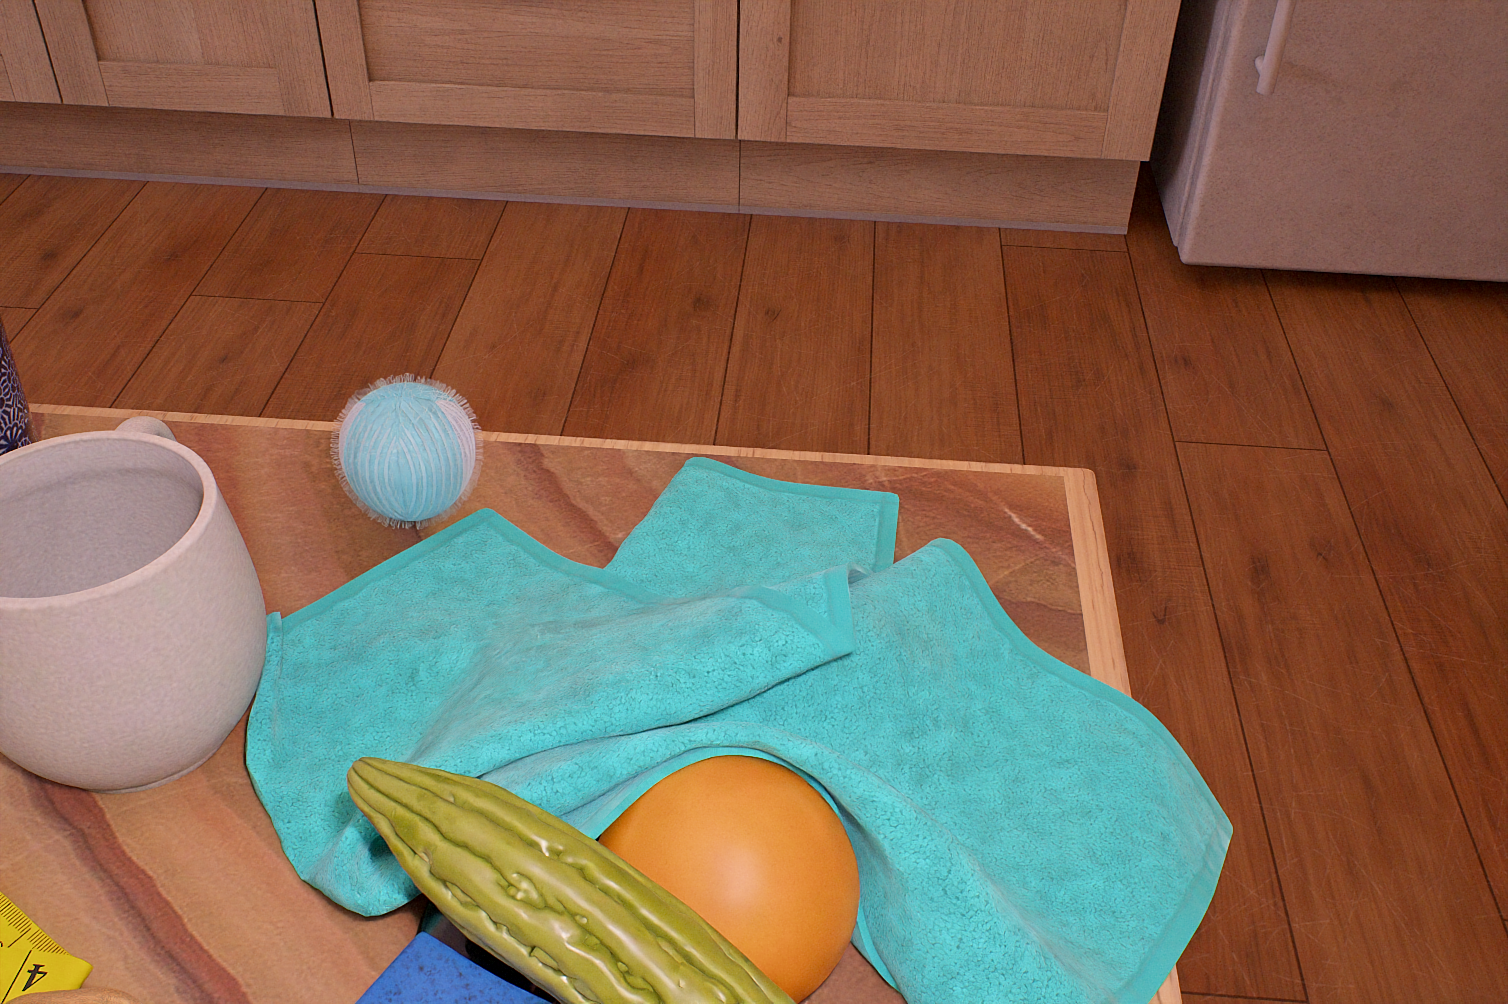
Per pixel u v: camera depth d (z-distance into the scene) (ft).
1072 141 7.081
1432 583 5.550
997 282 7.189
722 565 1.775
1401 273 7.022
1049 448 6.154
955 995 1.268
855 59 6.937
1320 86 6.491
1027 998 1.263
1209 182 6.806
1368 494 5.960
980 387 6.489
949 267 7.290
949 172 7.456
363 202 7.679
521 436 2.006
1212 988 4.191
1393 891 4.462
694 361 6.599
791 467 1.960
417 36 7.025
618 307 6.937
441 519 1.862
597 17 6.903
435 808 1.124
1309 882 4.481
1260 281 7.250
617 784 1.271
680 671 1.403
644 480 1.932
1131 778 1.549
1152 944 1.392
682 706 1.393
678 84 7.077
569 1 6.866
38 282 6.999
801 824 1.232
